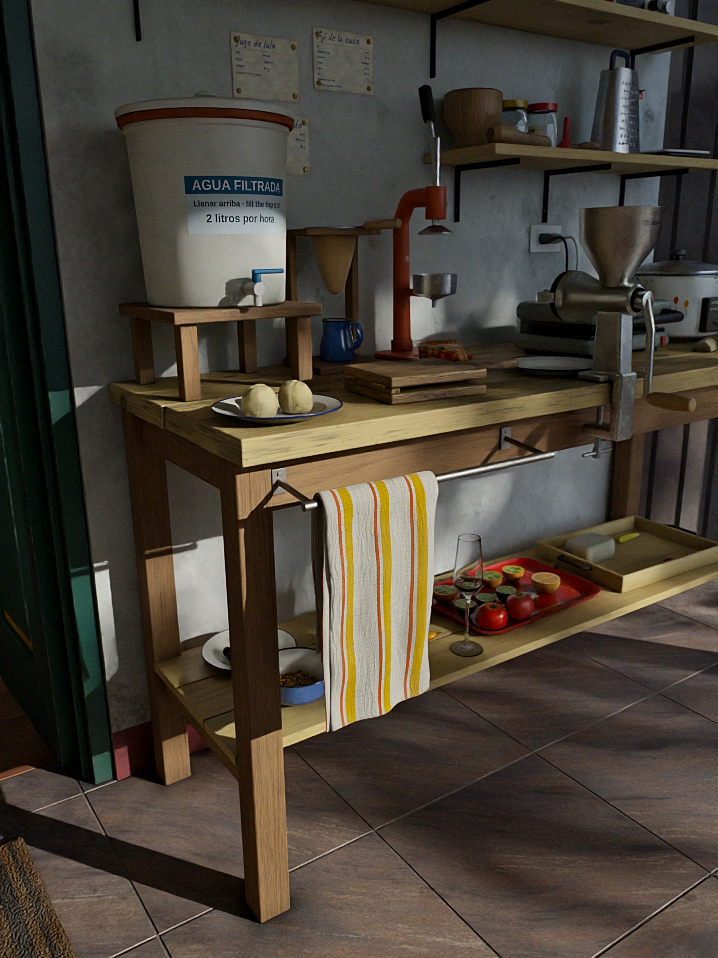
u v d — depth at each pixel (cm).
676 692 208.9
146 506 158.1
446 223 193.1
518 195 203.7
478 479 218.3
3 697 211.0
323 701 152.0
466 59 185.8
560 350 179.0
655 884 146.7
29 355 152.3
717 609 255.7
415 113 181.4
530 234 208.3
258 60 158.4
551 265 215.6
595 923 138.4
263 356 173.8
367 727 195.6
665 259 250.1
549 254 214.2
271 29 158.7
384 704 126.1
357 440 118.9
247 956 133.0
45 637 171.6
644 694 208.3
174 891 146.6
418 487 122.1
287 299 168.1
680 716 198.4
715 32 198.5
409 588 125.2
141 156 131.1
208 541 176.5
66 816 166.4
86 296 150.5
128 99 146.9
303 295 175.9
